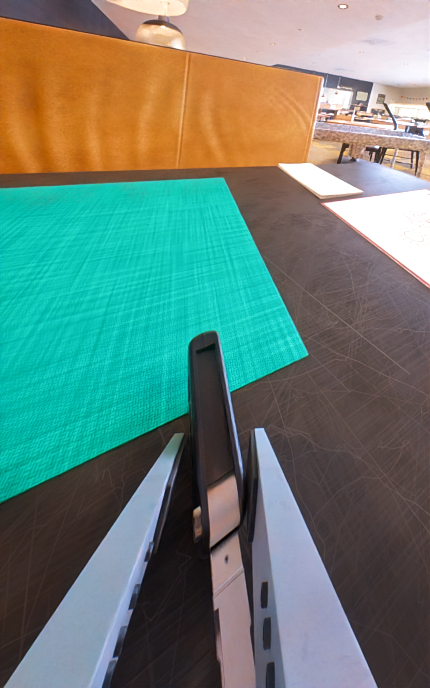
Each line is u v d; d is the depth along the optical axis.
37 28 0.658
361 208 0.384
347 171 0.609
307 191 0.436
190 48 6.339
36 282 0.180
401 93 12.544
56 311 0.159
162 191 0.366
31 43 0.657
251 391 0.128
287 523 0.064
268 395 0.127
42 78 0.680
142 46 0.775
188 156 0.922
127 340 0.146
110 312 0.163
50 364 0.130
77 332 0.148
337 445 0.111
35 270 0.191
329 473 0.102
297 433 0.114
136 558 0.055
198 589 0.075
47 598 0.072
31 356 0.132
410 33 4.229
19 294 0.169
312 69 9.589
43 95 0.689
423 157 1.497
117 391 0.121
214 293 0.188
